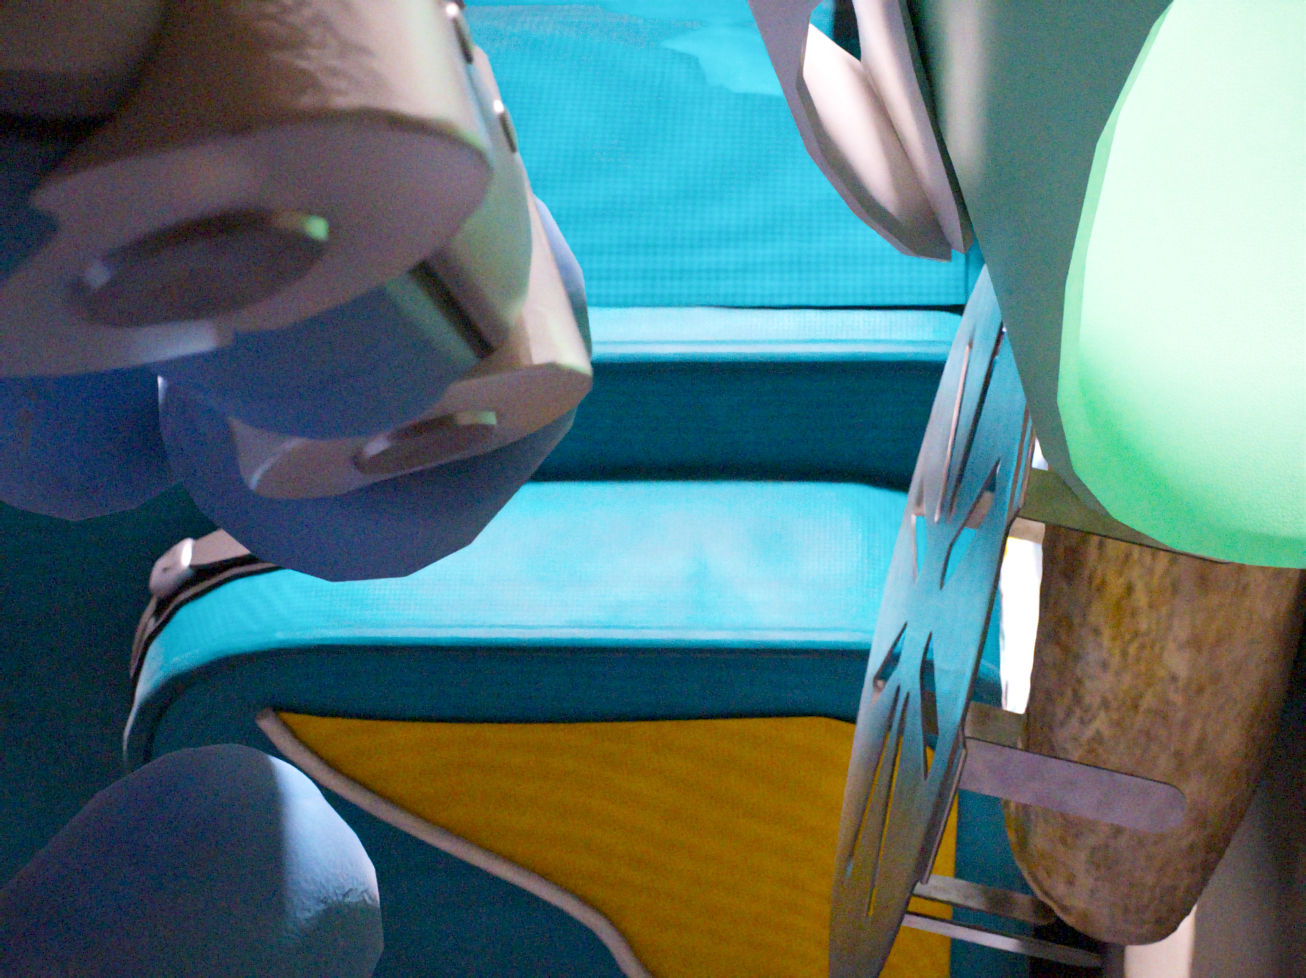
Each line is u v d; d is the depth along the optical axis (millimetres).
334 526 101
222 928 115
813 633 402
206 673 421
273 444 86
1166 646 239
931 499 280
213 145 50
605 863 448
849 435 426
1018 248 142
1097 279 176
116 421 114
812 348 416
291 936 118
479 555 420
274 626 418
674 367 420
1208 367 176
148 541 452
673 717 417
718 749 421
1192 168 184
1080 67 124
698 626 406
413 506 99
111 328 61
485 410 91
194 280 59
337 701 421
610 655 409
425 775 430
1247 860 324
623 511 426
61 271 55
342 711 422
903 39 157
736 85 463
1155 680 240
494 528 425
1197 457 171
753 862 447
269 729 423
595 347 421
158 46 50
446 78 56
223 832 119
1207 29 188
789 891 454
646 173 445
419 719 421
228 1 51
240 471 100
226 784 121
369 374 76
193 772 122
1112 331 173
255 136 51
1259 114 185
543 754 423
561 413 96
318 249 59
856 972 245
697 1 494
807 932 464
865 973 237
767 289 427
